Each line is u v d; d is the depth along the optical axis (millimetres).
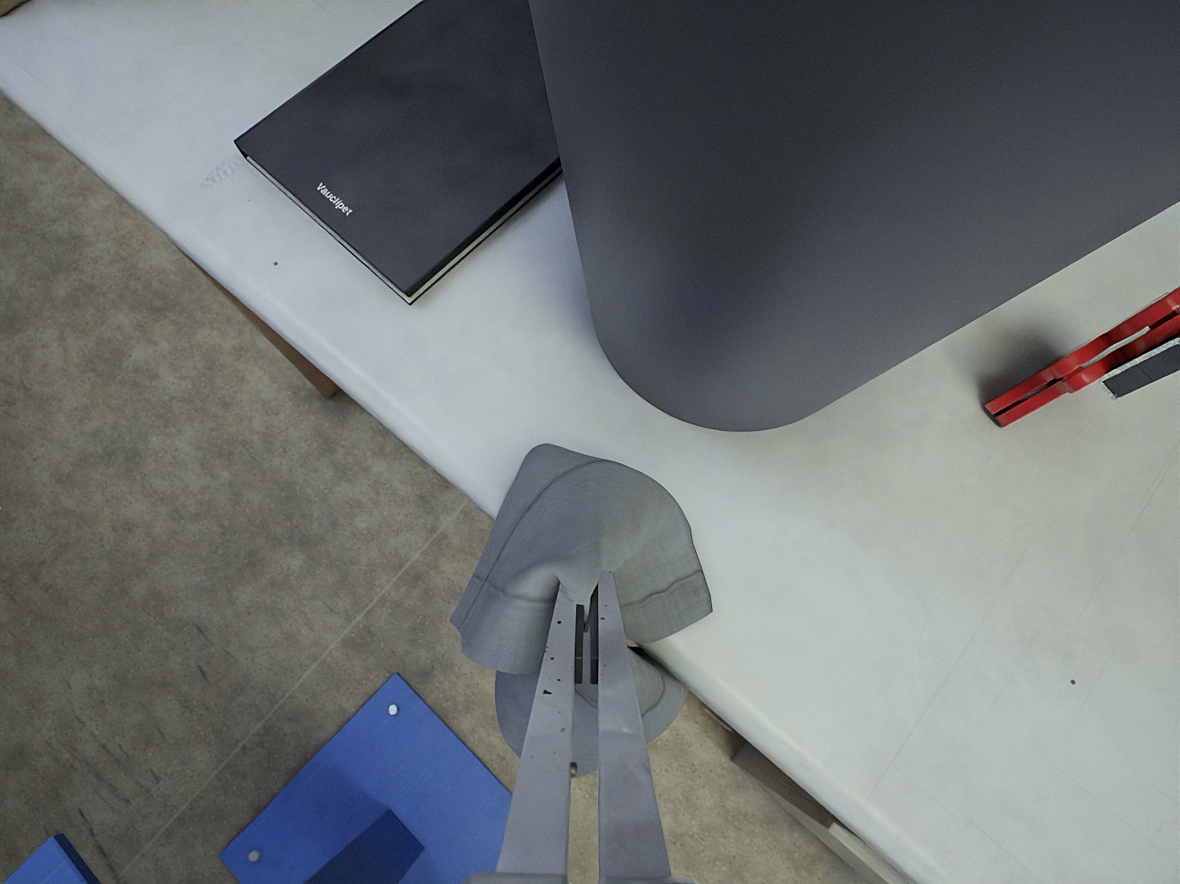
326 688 1262
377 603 1310
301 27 407
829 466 323
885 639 299
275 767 1221
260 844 1172
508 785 1213
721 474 322
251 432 1417
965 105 99
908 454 325
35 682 1264
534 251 360
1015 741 286
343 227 347
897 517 316
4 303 1508
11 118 1666
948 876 271
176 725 1242
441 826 1181
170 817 1195
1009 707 291
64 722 1243
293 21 408
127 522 1357
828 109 109
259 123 367
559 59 156
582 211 217
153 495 1375
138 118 386
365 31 406
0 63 398
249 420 1425
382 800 1194
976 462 324
